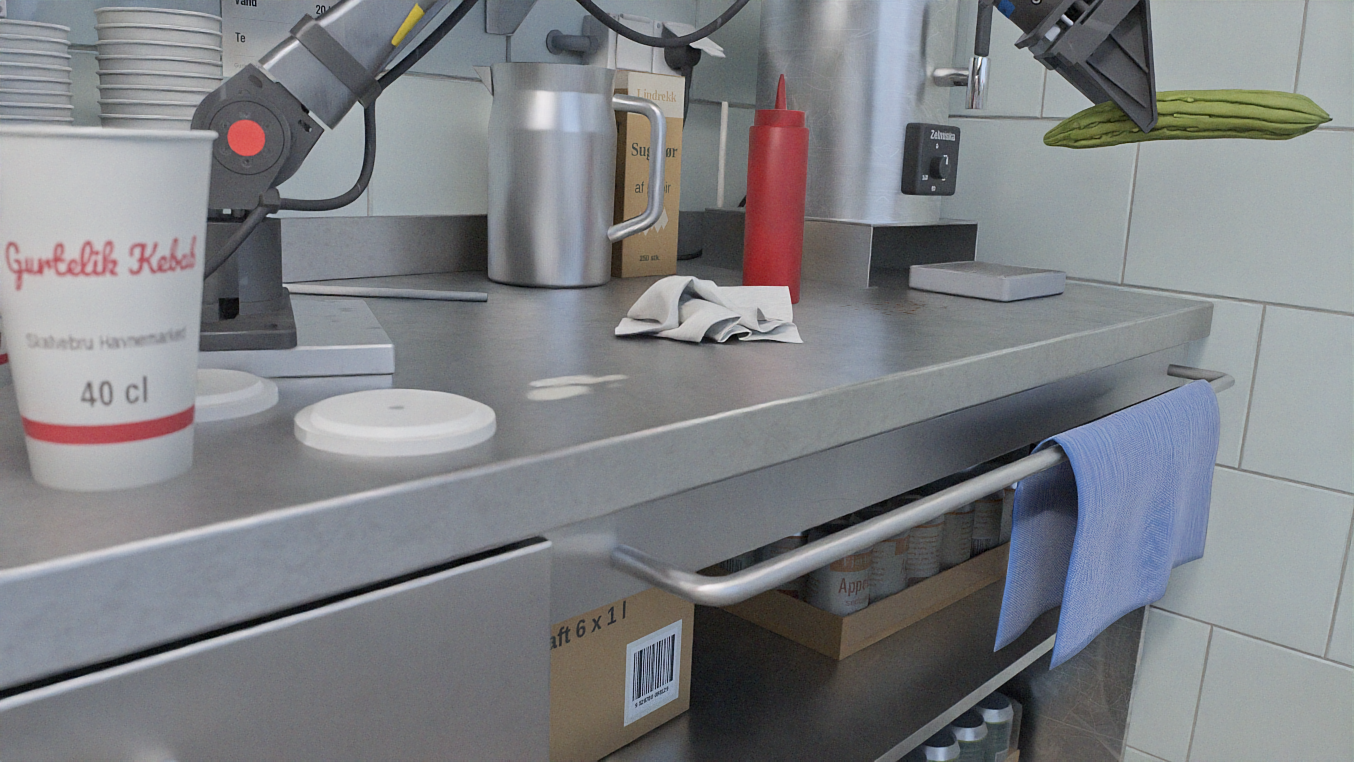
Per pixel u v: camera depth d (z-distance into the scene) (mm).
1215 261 1229
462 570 458
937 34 1168
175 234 393
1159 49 1241
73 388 385
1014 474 734
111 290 379
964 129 1427
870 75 1147
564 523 495
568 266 1021
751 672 996
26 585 325
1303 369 1177
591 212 1023
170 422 411
